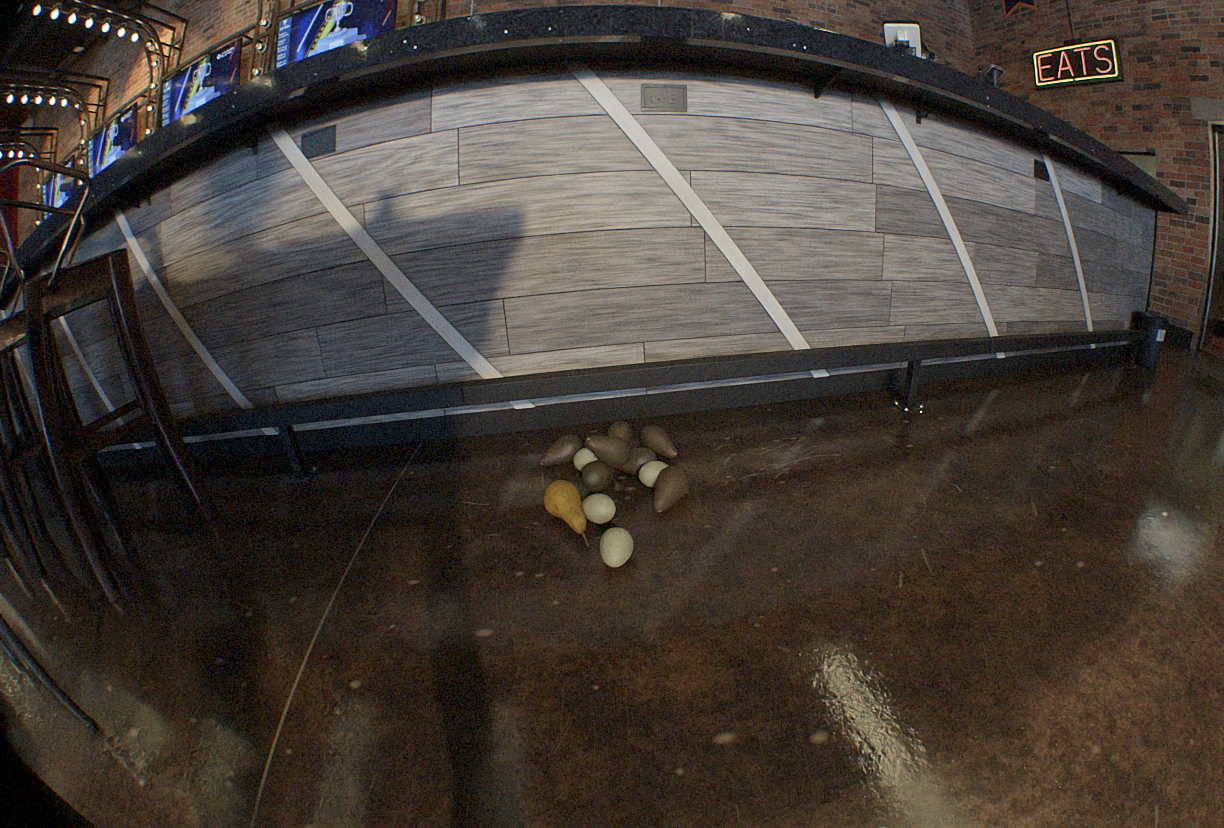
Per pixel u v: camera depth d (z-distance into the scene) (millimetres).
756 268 1256
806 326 1361
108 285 341
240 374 899
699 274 1220
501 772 358
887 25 1011
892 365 1502
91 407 603
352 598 573
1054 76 3079
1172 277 2494
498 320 1113
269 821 167
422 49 636
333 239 897
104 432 573
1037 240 1518
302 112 734
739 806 342
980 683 452
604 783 365
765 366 1160
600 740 421
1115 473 885
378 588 610
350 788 270
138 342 446
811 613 622
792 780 369
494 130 941
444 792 313
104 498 453
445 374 1118
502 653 533
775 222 1222
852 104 1149
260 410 819
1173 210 1626
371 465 1010
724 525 843
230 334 852
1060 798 254
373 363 1043
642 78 990
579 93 964
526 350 1162
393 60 624
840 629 587
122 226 527
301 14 1899
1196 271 2225
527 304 1122
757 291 1273
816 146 1172
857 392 1502
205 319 800
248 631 425
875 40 3784
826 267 1311
